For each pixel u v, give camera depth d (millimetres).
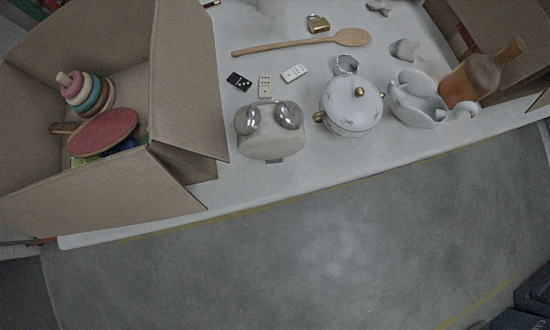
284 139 282
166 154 199
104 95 374
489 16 263
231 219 1099
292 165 383
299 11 436
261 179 380
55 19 215
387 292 1030
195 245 1080
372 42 422
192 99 247
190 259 1069
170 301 1033
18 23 878
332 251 1070
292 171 382
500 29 255
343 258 1063
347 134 336
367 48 419
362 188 1114
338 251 1069
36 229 249
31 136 299
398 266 1050
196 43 280
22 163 272
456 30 380
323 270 1056
